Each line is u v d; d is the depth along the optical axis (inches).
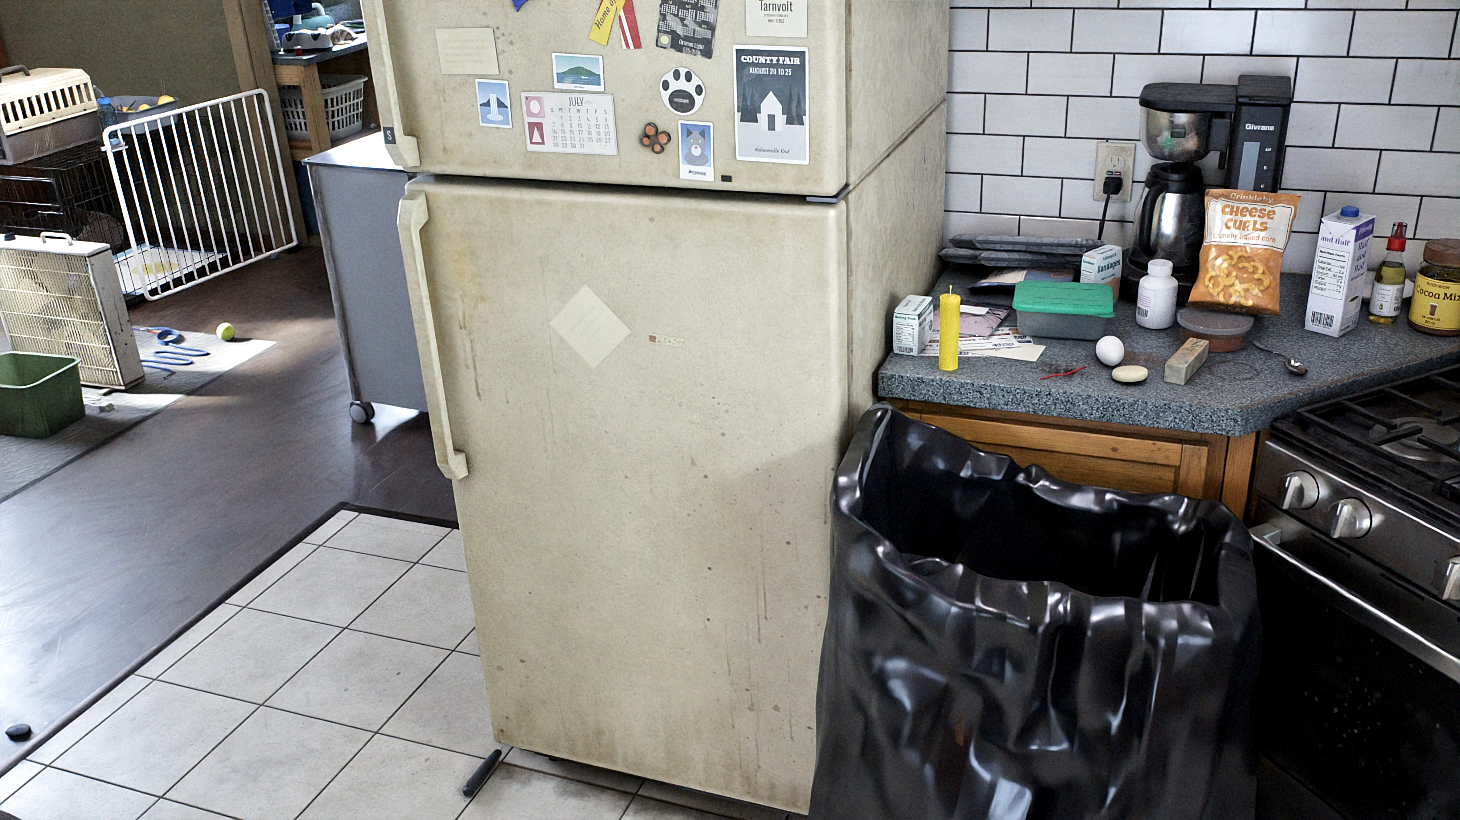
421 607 123.51
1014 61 93.40
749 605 82.60
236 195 228.70
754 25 66.06
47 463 155.74
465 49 72.80
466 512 88.20
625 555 84.62
